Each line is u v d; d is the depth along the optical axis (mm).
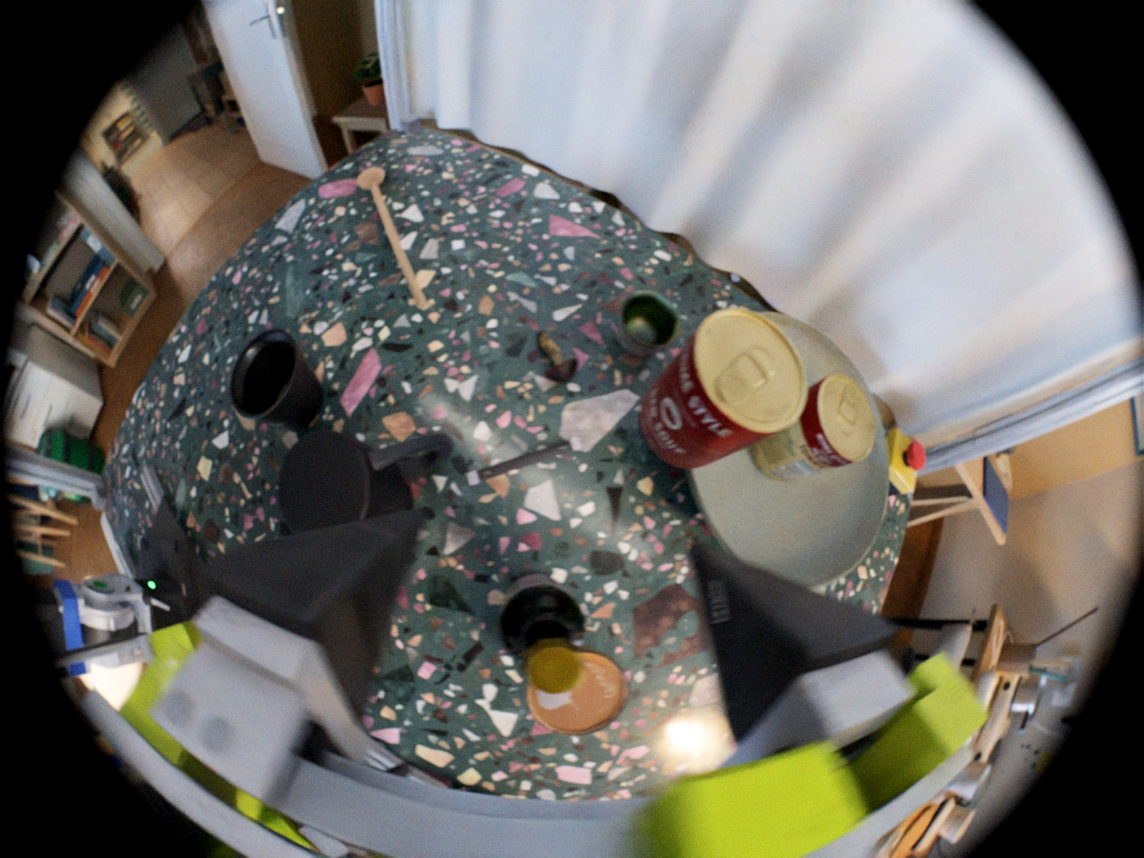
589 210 463
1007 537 788
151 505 243
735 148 318
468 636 300
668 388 240
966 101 85
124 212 534
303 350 345
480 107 418
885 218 260
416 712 266
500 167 468
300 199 404
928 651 918
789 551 327
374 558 62
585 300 417
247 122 957
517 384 376
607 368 397
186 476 272
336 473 227
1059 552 441
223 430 300
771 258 420
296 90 717
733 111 272
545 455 354
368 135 1448
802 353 391
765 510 351
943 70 81
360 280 380
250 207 1206
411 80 403
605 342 405
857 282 357
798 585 73
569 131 401
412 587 304
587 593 330
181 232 1090
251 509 287
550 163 475
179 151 1293
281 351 285
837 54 142
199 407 297
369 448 268
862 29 101
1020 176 90
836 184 277
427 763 247
